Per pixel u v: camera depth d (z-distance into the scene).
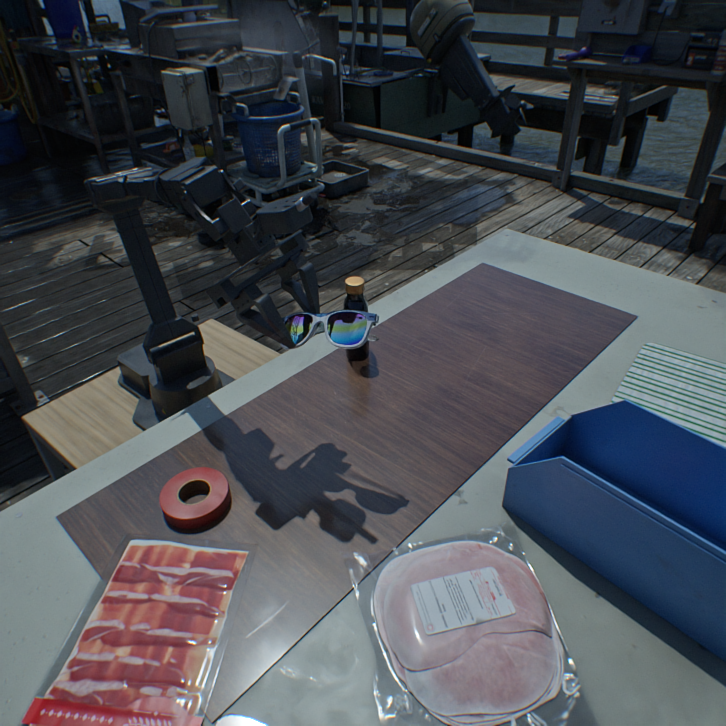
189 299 2.930
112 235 3.632
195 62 3.406
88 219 3.866
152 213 3.920
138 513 0.722
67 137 5.203
